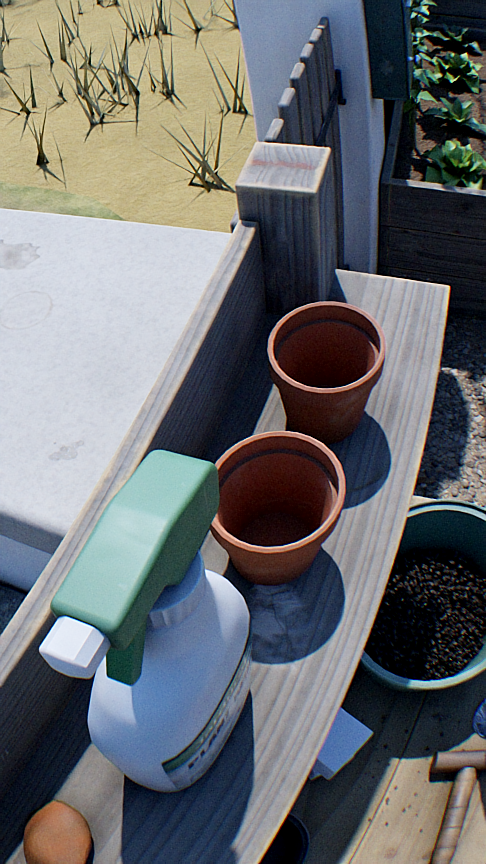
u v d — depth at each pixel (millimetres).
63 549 377
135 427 429
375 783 492
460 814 393
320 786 518
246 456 431
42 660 352
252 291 554
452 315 1946
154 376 615
